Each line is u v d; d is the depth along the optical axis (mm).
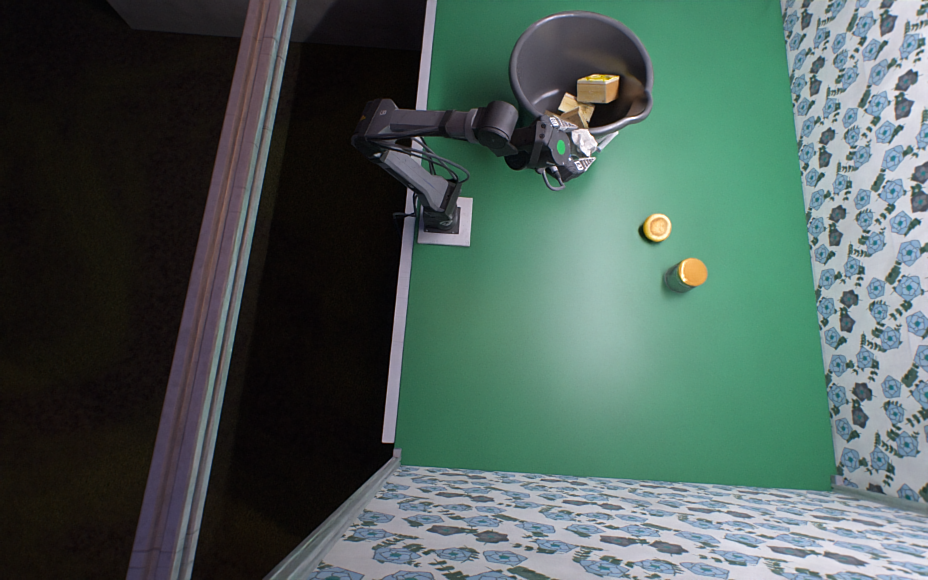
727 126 1351
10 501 1900
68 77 2381
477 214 1270
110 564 1852
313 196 2250
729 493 1003
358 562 463
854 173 1135
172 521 213
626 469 1119
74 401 1999
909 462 950
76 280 2127
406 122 822
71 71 2389
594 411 1150
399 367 1170
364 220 2226
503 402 1151
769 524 739
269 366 2052
